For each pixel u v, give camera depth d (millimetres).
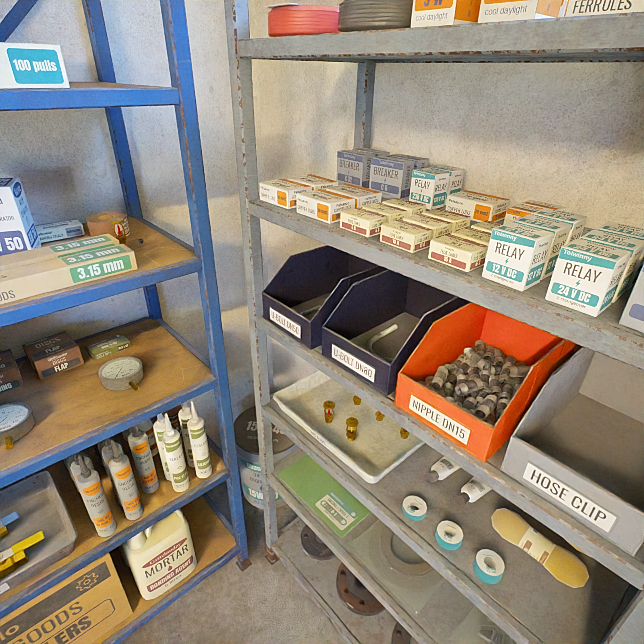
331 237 784
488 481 692
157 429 1223
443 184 901
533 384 714
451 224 732
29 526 1185
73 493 1284
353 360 881
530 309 545
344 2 638
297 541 1617
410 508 953
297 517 1706
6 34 967
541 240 545
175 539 1365
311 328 951
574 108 788
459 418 711
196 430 1237
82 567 1117
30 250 915
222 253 1588
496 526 908
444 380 800
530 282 577
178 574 1440
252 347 1175
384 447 1121
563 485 611
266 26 1312
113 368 1151
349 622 1382
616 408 811
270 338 1931
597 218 818
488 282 600
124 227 1104
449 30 507
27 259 872
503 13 483
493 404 738
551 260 599
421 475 1051
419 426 775
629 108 729
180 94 829
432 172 894
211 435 1920
